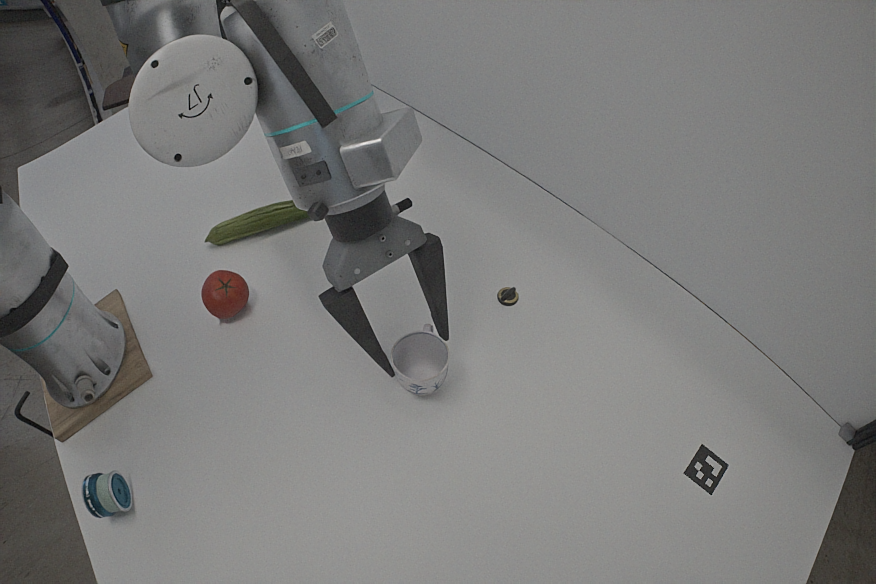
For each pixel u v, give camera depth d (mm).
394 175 345
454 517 449
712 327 604
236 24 283
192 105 275
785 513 427
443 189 761
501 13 617
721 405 529
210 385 528
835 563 974
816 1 300
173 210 724
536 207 741
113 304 574
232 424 499
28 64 3310
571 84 606
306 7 285
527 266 662
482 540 434
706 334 597
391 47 858
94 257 654
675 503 453
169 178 781
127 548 384
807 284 469
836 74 318
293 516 439
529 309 616
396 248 437
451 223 711
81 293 462
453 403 530
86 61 2888
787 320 519
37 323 377
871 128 317
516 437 506
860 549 996
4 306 339
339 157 347
